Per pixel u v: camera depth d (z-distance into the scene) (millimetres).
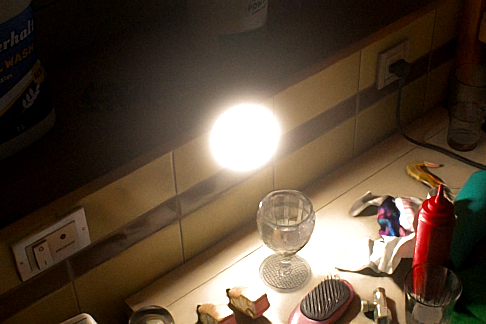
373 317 1296
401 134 1576
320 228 1444
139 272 1331
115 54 1007
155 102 925
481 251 1392
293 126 1404
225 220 1413
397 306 1310
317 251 1404
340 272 1367
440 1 1092
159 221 1299
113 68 985
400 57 1495
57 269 1202
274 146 1401
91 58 1002
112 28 1044
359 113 1522
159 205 1282
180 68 981
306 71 978
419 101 1642
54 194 824
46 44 990
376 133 1594
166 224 1315
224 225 1419
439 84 1660
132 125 903
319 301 1295
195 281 1361
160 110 921
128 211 1240
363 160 1573
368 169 1554
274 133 1382
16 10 786
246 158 1365
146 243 1306
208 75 969
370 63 1460
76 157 866
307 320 1273
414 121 1657
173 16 1069
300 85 1360
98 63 994
